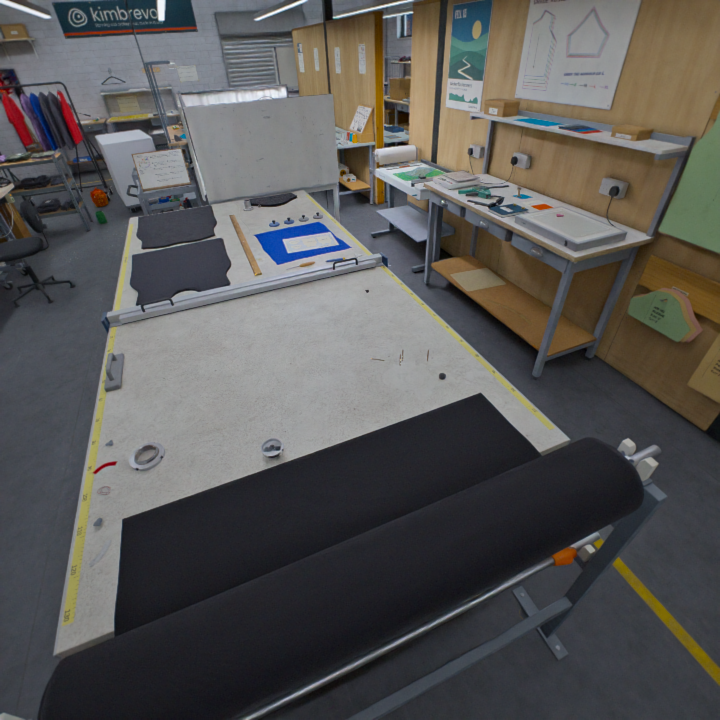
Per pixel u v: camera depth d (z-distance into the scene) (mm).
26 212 3309
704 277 1966
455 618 1529
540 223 2214
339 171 5738
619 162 2217
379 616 625
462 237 3831
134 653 579
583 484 769
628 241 2102
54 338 3185
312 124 3029
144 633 609
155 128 8023
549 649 1435
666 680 1345
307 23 7999
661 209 2038
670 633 1454
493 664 1408
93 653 590
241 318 1677
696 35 1727
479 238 3590
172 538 925
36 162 4550
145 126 7939
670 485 1938
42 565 1744
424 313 1652
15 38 6359
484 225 2575
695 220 1843
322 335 1555
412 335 1532
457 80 3269
